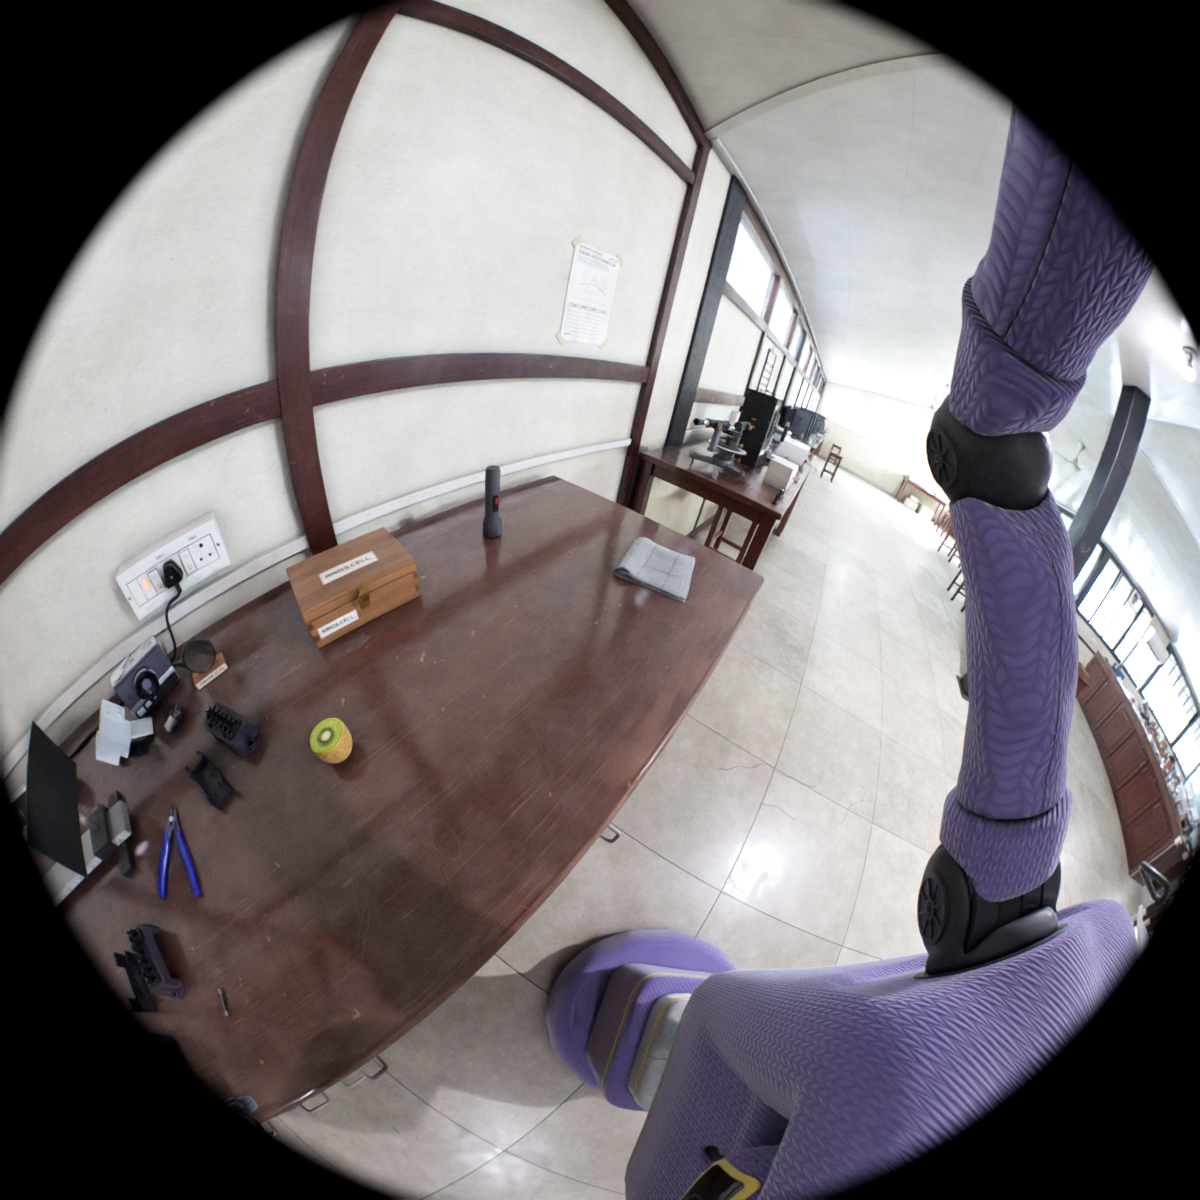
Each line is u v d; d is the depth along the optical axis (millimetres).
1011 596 109
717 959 613
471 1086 266
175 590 276
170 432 198
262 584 472
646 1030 324
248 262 164
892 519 5673
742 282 2623
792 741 1452
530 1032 469
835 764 1368
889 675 1940
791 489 1553
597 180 499
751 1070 81
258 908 142
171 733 212
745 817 1144
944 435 132
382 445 584
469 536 712
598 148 415
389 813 288
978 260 534
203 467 285
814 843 1060
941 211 400
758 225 1106
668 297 994
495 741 391
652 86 273
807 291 1986
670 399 1447
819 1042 63
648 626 602
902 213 560
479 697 433
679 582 709
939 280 929
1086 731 1701
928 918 114
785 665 1848
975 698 135
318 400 407
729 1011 160
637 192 600
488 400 745
